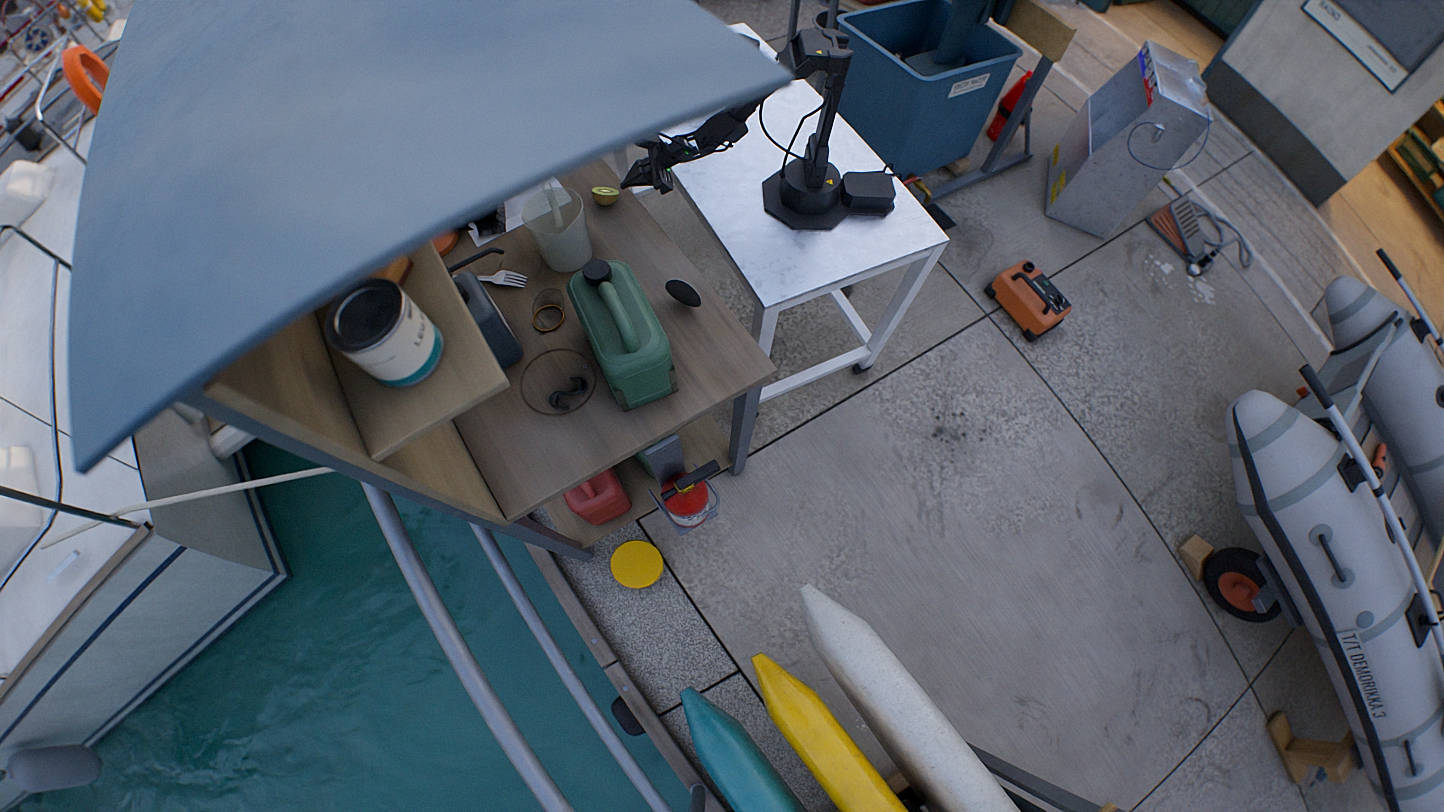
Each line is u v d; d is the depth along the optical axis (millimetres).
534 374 1103
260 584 2088
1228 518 1853
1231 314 2162
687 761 1581
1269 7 1925
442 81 340
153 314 282
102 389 265
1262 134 2531
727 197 1279
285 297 283
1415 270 2380
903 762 1207
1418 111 1464
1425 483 1315
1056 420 1985
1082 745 1605
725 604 1785
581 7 367
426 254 660
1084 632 1735
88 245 308
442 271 651
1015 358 2065
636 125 319
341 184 310
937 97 1746
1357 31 1519
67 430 1395
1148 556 1814
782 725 1191
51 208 1778
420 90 337
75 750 1515
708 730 1213
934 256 1305
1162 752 1574
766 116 1373
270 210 305
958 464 1931
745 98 336
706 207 1269
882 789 1062
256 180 316
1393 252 2412
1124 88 1893
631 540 1850
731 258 1230
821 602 1322
